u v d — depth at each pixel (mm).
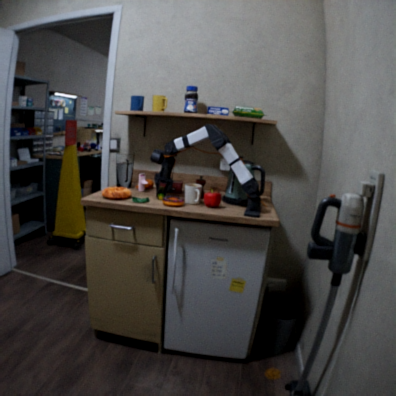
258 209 1458
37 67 3380
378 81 920
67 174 3048
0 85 2034
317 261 1651
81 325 1851
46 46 3450
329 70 1609
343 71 1342
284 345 1658
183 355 1665
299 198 1879
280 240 1949
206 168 1953
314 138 1793
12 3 1972
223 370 1539
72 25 3346
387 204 853
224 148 1461
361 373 766
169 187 1616
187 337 1612
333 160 1538
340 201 966
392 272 751
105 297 1635
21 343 1537
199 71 1846
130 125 1989
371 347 761
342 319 1086
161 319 1606
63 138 4321
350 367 869
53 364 1427
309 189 1856
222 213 1429
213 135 1460
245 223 1392
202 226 1478
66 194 3069
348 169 1284
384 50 831
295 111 1785
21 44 2954
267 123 1647
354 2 1044
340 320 1106
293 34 1688
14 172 3299
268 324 1668
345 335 1009
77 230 3122
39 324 1771
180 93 1894
